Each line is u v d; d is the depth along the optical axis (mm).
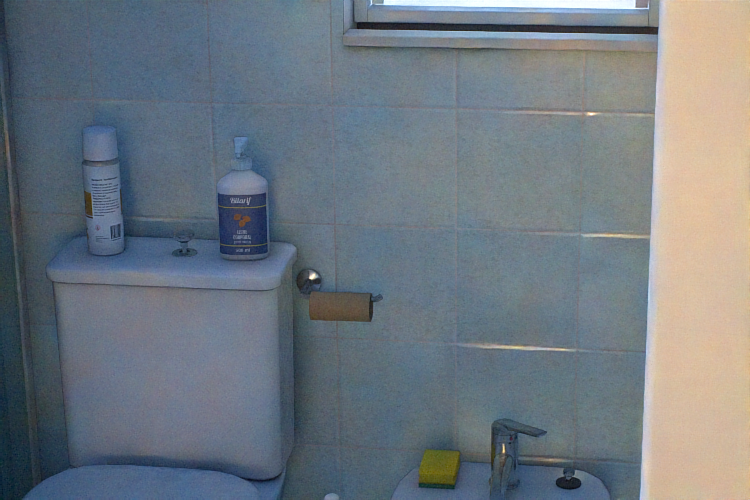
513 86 2749
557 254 2825
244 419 2805
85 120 2879
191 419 2820
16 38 2853
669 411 360
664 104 340
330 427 2985
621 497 2941
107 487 2716
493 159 2792
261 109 2826
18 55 2862
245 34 2791
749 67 335
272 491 2809
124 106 2861
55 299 2799
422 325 2900
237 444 2822
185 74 2827
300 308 2924
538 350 2882
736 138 340
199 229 2908
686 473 363
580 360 2876
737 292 349
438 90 2770
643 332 2843
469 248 2845
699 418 359
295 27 2774
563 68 2728
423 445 2968
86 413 2846
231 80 2818
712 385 356
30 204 2942
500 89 2754
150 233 2924
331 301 2808
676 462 363
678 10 334
